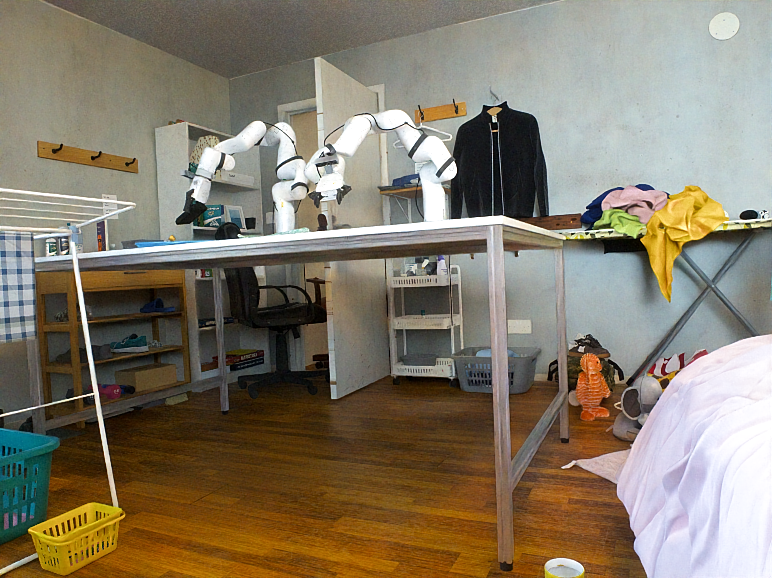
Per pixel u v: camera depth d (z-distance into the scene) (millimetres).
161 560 1437
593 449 2162
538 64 3428
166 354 3783
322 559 1417
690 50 3071
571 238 3051
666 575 869
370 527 1589
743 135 2985
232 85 4423
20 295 1702
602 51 3268
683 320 2888
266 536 1558
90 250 3271
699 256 3109
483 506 1694
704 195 2909
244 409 3125
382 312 3873
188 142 3616
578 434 2367
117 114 3464
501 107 3435
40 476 1632
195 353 3657
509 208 3402
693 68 3070
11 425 2796
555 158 3415
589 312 3376
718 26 3000
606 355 2962
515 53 3483
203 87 4174
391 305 3608
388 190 3515
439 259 3479
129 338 3251
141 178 3629
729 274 3050
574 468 1971
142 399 2520
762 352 854
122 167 3472
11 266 1679
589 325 3380
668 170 3154
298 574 1347
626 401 2178
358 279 3550
